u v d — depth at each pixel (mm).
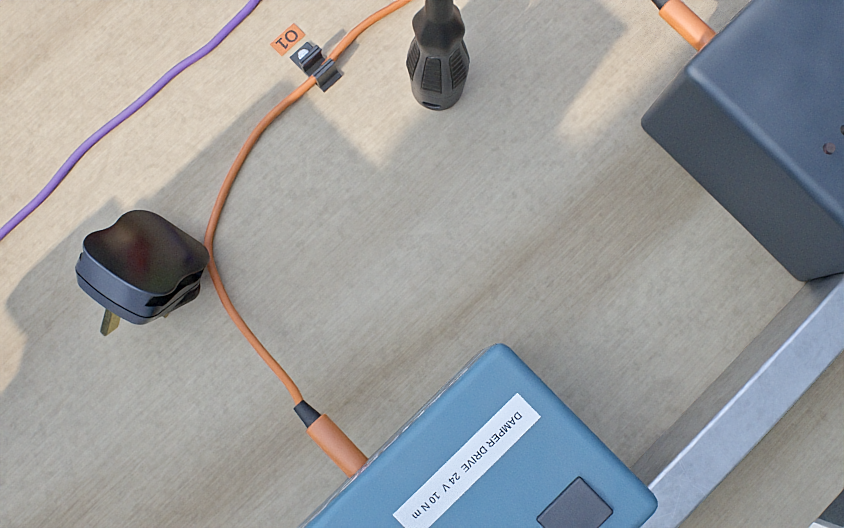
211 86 381
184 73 382
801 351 321
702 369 361
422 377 361
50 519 352
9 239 370
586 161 375
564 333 364
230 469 355
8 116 379
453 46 311
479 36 384
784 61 304
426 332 364
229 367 362
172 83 381
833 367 361
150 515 352
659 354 362
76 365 362
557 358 362
